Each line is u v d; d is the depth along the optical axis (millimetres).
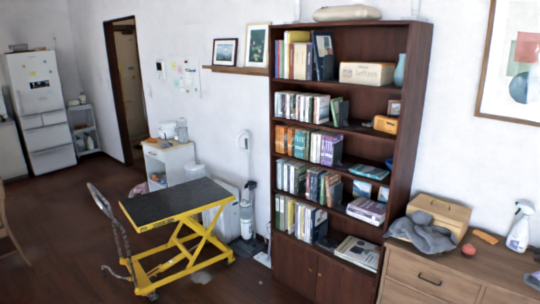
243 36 2321
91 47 4327
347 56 1798
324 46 1697
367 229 2028
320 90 1983
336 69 1786
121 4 3429
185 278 2402
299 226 2073
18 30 4144
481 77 1368
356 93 1824
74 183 4057
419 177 1724
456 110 1504
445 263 1328
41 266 2485
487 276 1231
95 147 5181
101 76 4329
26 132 4002
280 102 1898
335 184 1874
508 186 1426
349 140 1941
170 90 3194
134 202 2239
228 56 2438
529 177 1353
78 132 4752
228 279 2391
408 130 1492
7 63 3692
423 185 1721
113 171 4433
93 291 2247
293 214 2138
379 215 1648
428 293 1414
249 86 2420
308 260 2057
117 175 4297
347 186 2043
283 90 1958
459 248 1421
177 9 2763
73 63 4833
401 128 1412
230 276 2422
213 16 2477
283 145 1977
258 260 2581
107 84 4232
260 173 2610
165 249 2745
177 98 3146
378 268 1699
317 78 1747
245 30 2260
